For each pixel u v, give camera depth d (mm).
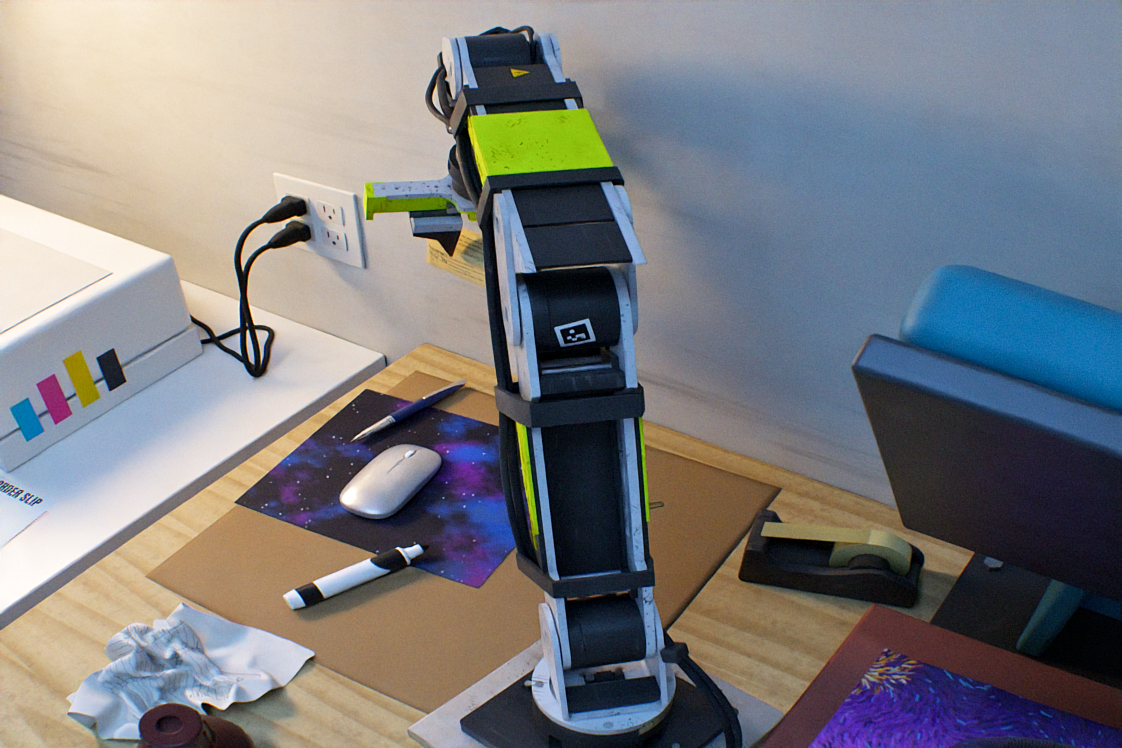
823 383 960
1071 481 338
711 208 897
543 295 616
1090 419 290
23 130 1424
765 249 896
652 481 1041
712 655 865
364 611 903
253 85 1095
